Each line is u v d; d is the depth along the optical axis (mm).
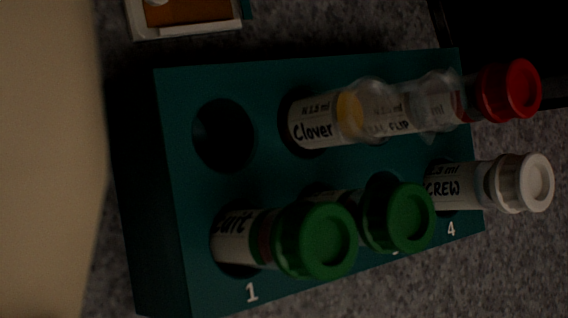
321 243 117
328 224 118
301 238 113
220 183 135
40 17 57
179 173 129
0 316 60
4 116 55
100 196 63
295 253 115
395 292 195
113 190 147
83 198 61
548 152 244
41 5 57
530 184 154
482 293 217
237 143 145
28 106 56
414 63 170
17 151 55
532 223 235
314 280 147
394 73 165
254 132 141
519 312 228
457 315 210
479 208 163
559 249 244
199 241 131
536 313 233
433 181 169
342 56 156
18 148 55
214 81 135
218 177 134
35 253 59
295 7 180
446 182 166
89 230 63
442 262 207
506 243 226
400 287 196
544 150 243
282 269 119
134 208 142
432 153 172
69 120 59
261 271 139
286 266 118
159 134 129
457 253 211
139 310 146
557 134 248
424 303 201
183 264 129
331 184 151
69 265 63
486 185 159
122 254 147
